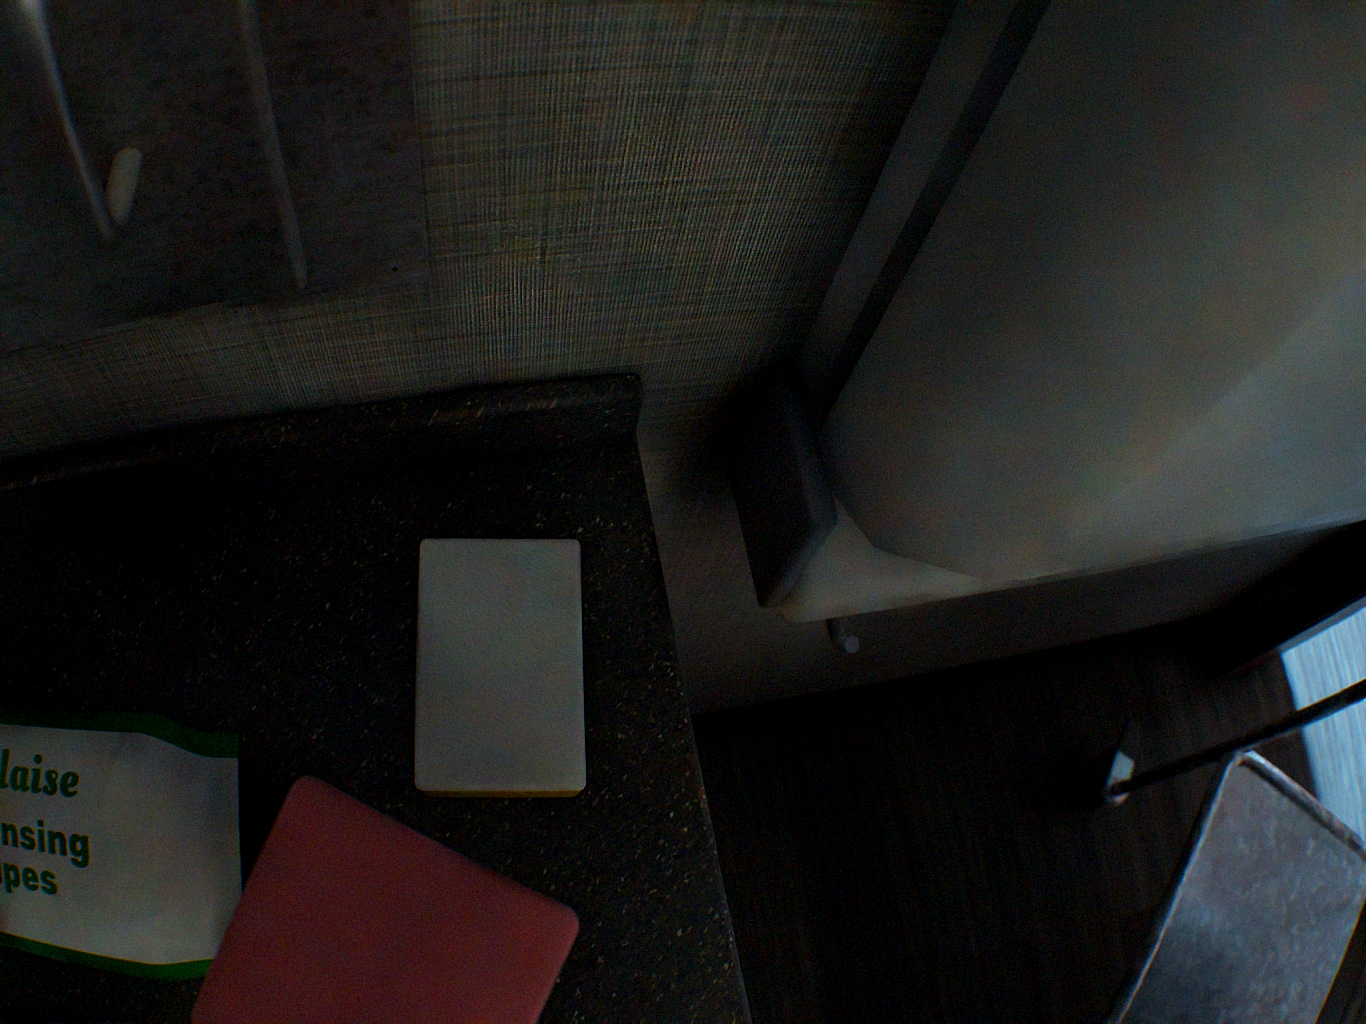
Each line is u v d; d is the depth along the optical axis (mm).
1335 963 917
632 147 314
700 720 1270
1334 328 250
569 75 278
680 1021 388
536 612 414
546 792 399
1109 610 1188
